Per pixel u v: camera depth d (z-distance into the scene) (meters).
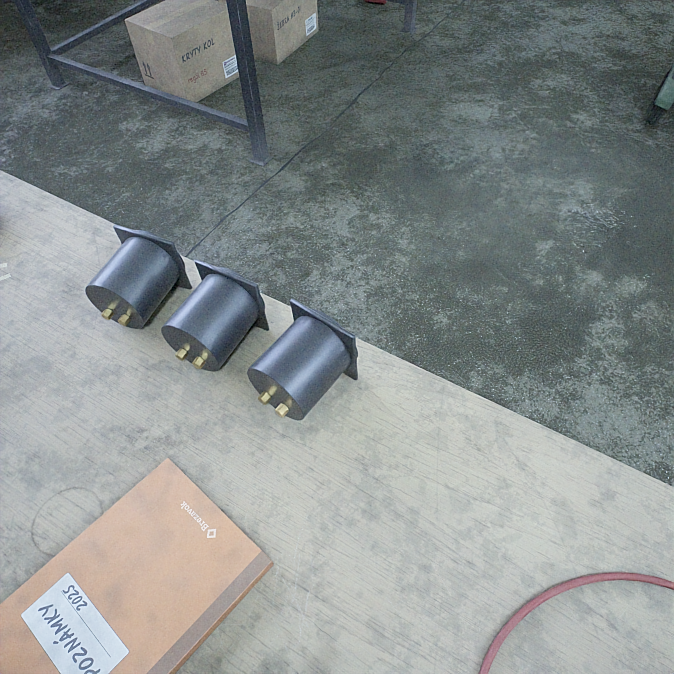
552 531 0.505
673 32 2.758
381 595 0.476
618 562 0.487
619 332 1.634
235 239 1.926
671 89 2.232
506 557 0.493
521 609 0.462
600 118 2.316
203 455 0.561
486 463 0.547
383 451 0.558
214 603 0.465
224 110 2.436
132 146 2.287
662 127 2.264
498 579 0.482
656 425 1.446
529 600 0.471
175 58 2.291
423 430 0.571
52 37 2.918
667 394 1.502
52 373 0.628
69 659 0.443
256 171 2.160
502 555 0.494
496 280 1.774
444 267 1.816
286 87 2.540
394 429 0.573
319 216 1.988
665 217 1.933
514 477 0.538
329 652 0.451
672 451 1.401
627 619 0.460
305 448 0.563
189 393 0.607
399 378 0.611
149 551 0.493
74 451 0.568
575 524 0.508
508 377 1.549
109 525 0.508
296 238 1.921
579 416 1.469
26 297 0.701
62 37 2.915
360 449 0.560
